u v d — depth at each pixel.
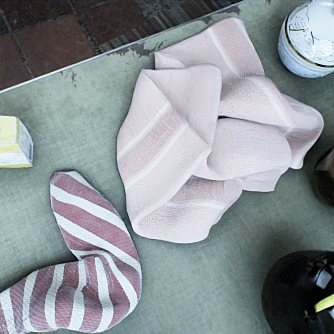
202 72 0.374
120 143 0.369
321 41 0.368
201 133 0.348
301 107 0.359
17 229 0.348
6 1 1.508
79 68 0.408
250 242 0.365
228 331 0.337
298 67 0.398
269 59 0.436
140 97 0.367
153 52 0.424
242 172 0.341
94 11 1.534
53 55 1.450
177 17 1.558
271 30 0.449
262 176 0.371
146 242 0.355
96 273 0.307
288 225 0.374
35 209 0.355
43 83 0.398
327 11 0.369
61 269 0.323
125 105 0.399
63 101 0.394
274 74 0.430
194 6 1.584
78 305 0.283
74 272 0.319
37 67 1.426
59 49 1.461
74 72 0.406
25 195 0.359
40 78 0.401
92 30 1.504
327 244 0.371
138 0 1.574
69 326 0.278
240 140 0.347
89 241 0.330
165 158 0.353
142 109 0.366
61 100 0.394
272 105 0.346
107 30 1.511
